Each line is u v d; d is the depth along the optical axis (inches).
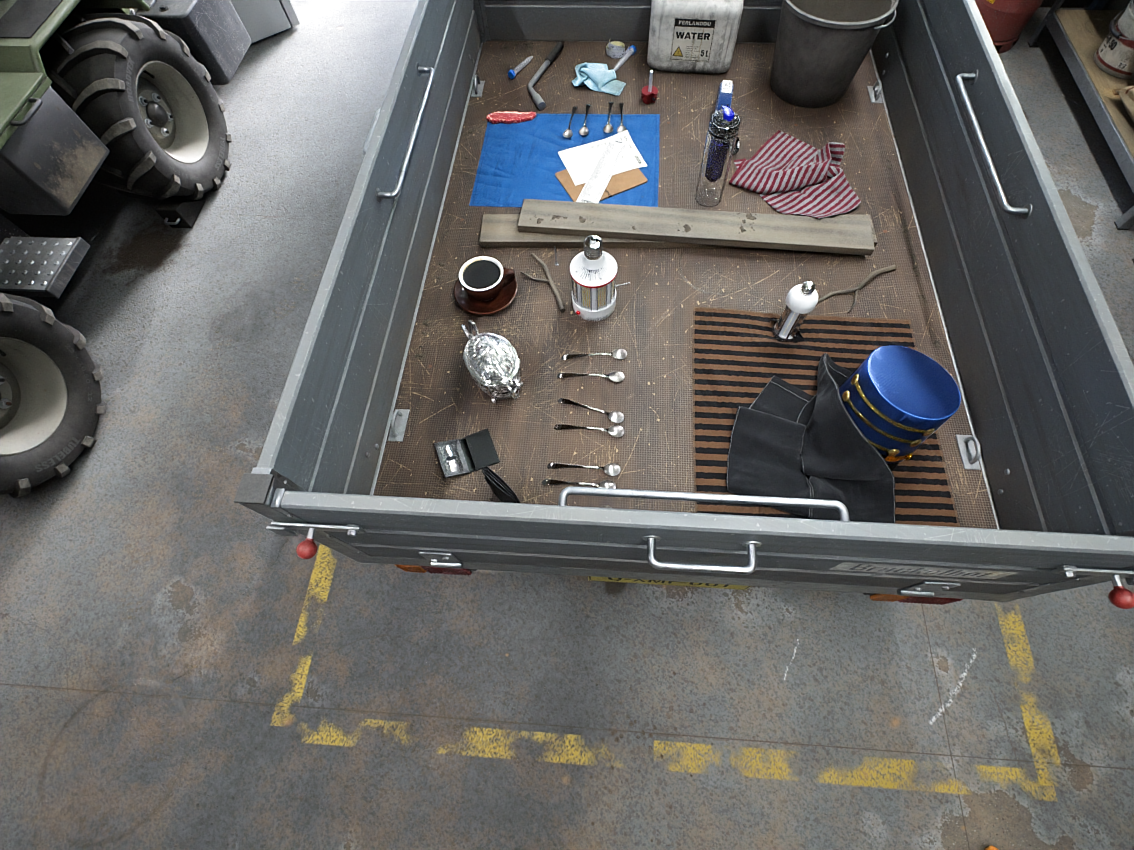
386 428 44.89
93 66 68.35
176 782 52.96
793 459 41.89
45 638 59.11
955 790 51.00
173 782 52.97
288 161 91.31
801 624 57.68
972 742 52.64
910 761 52.09
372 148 40.92
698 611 58.52
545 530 29.77
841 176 53.88
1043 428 36.39
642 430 44.12
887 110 60.35
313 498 28.98
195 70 81.66
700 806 51.00
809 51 55.12
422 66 48.88
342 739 54.18
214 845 50.69
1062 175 85.13
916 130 54.08
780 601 58.74
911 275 50.23
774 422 43.06
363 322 39.83
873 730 53.29
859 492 41.09
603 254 43.98
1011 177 40.51
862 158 57.08
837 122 59.62
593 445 43.67
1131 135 80.69
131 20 73.23
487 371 42.00
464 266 48.41
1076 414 33.85
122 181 77.69
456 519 28.84
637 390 45.74
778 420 43.07
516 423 44.70
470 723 54.49
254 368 73.54
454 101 58.38
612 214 52.20
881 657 56.09
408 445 44.10
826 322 48.14
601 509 28.30
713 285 50.34
